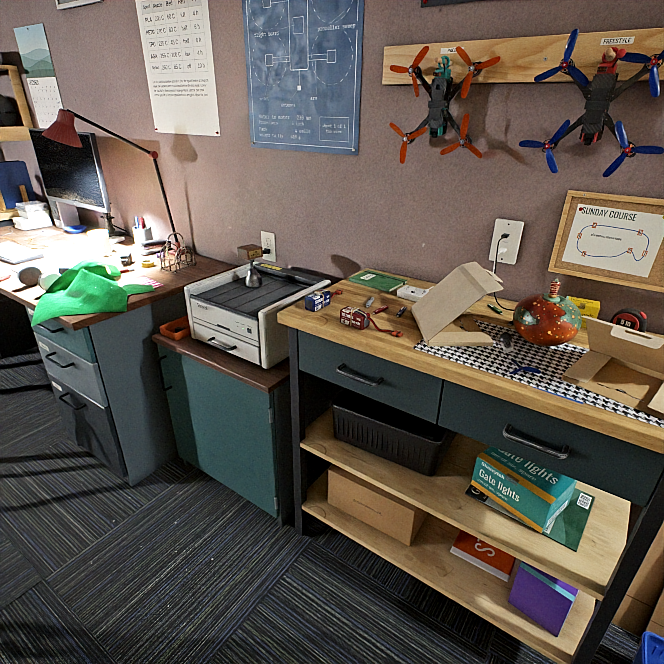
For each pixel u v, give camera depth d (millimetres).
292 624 1276
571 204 1079
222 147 1684
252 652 1209
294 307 1181
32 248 2039
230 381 1377
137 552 1475
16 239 2177
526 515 1073
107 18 1785
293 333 1173
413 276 1414
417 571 1257
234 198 1747
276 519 1601
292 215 1609
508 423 903
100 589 1360
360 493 1360
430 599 1347
